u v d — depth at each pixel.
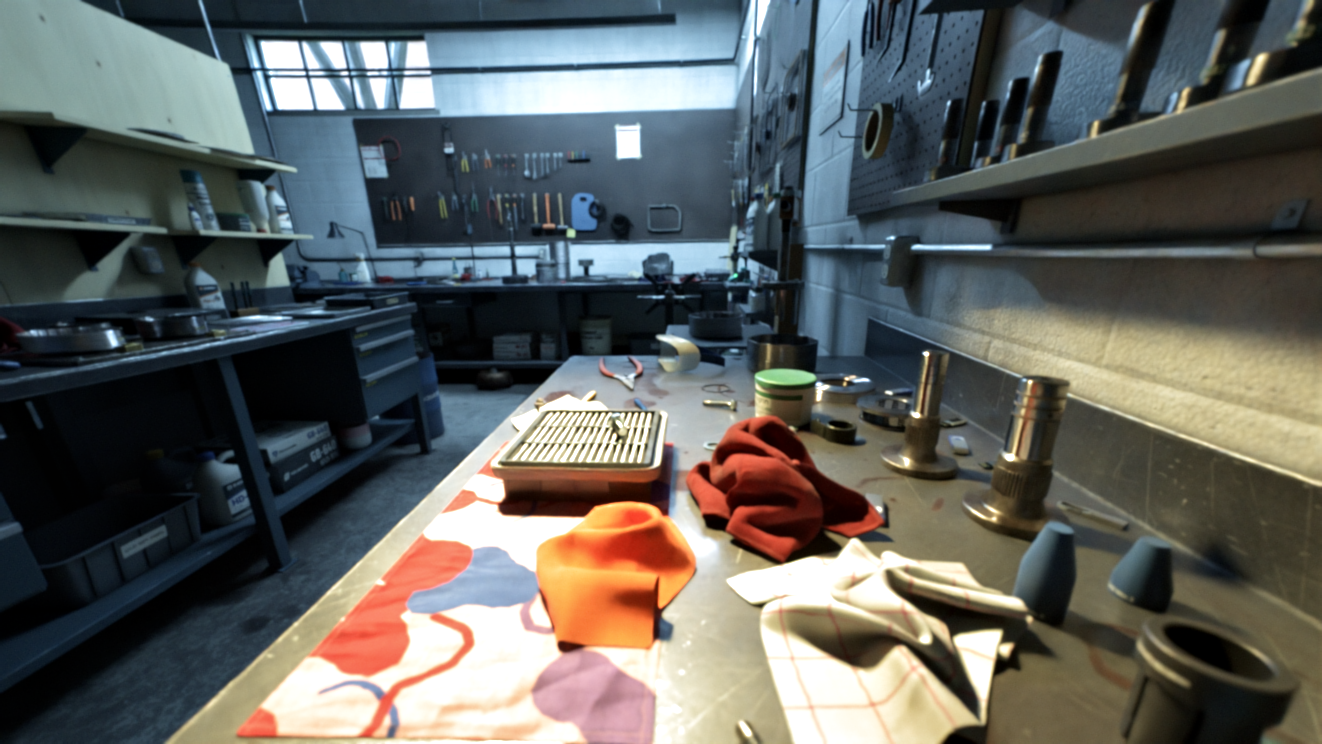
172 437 2.217
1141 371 0.511
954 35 0.824
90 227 1.696
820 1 1.749
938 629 0.340
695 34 4.405
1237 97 0.312
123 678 1.430
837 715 0.299
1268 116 0.297
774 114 2.460
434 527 0.509
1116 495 0.528
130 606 1.436
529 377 4.624
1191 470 0.455
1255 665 0.261
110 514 1.693
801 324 2.007
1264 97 0.299
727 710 0.305
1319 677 0.335
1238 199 0.434
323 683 0.328
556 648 0.353
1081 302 0.586
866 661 0.331
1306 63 0.311
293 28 3.031
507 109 4.673
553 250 4.431
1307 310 0.389
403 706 0.310
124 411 2.043
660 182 4.785
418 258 5.090
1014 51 0.716
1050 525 0.367
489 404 3.839
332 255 5.196
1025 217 0.681
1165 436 0.478
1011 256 0.708
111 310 1.922
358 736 0.292
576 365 1.208
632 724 0.296
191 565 1.593
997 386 0.723
